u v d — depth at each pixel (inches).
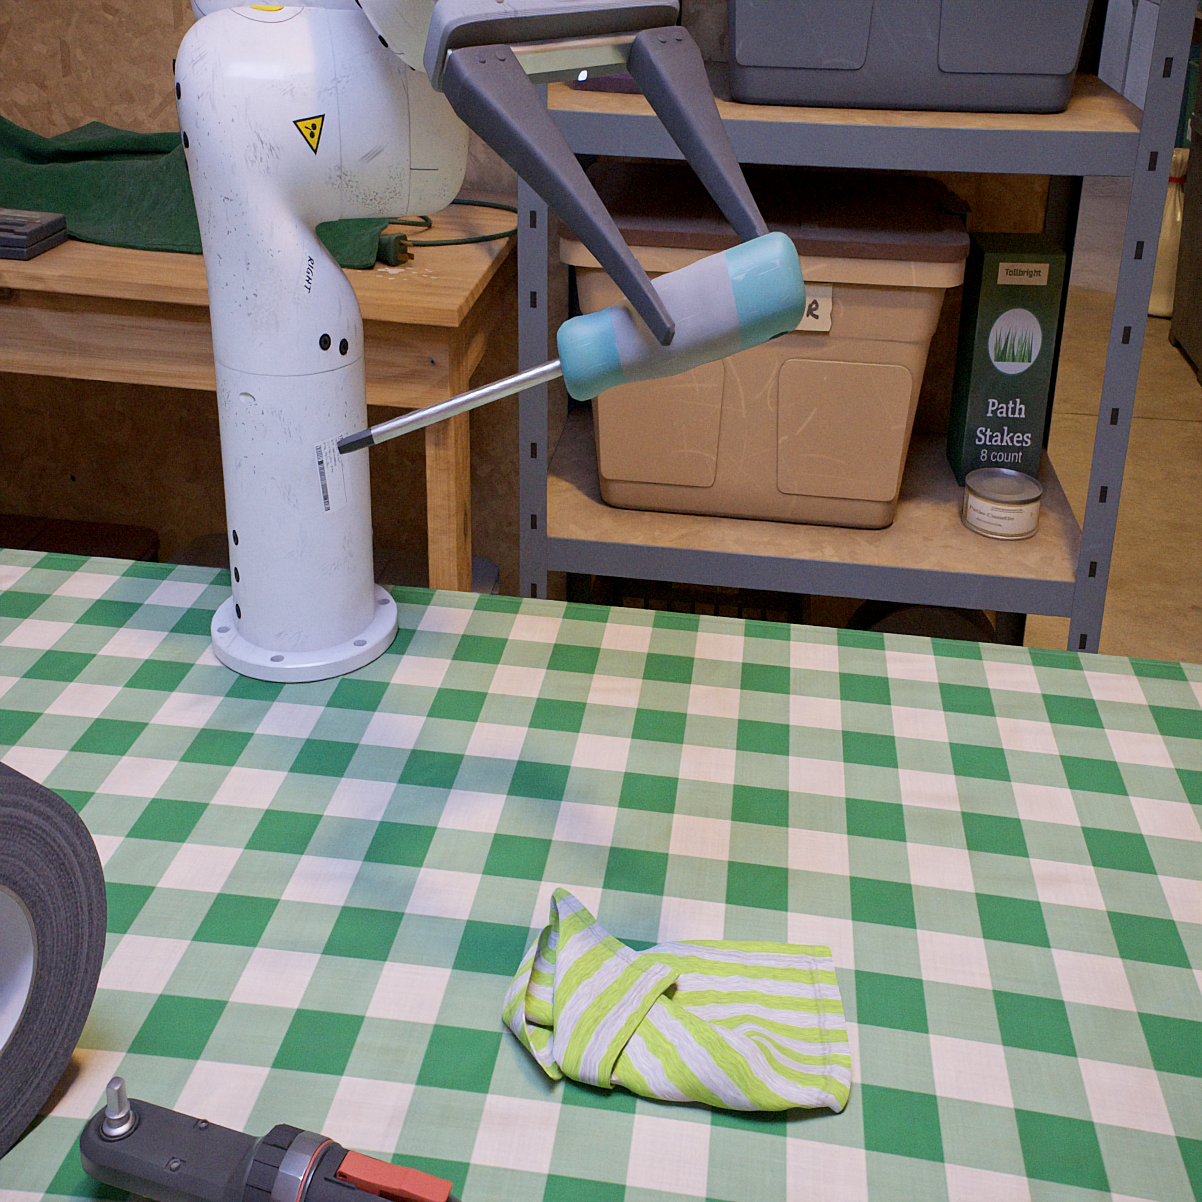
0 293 66.13
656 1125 23.19
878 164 62.60
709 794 31.25
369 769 31.75
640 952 26.20
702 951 26.50
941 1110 23.72
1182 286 173.33
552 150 22.27
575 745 32.80
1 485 93.70
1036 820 30.87
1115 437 64.98
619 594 87.05
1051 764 32.79
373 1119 23.18
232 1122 23.12
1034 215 80.00
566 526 71.26
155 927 27.11
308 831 29.73
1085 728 34.20
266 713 33.68
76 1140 22.83
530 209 65.15
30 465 92.99
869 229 67.57
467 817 30.27
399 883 28.31
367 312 62.85
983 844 30.04
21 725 33.04
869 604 81.16
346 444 22.96
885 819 30.67
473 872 28.66
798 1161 22.68
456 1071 24.08
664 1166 22.50
